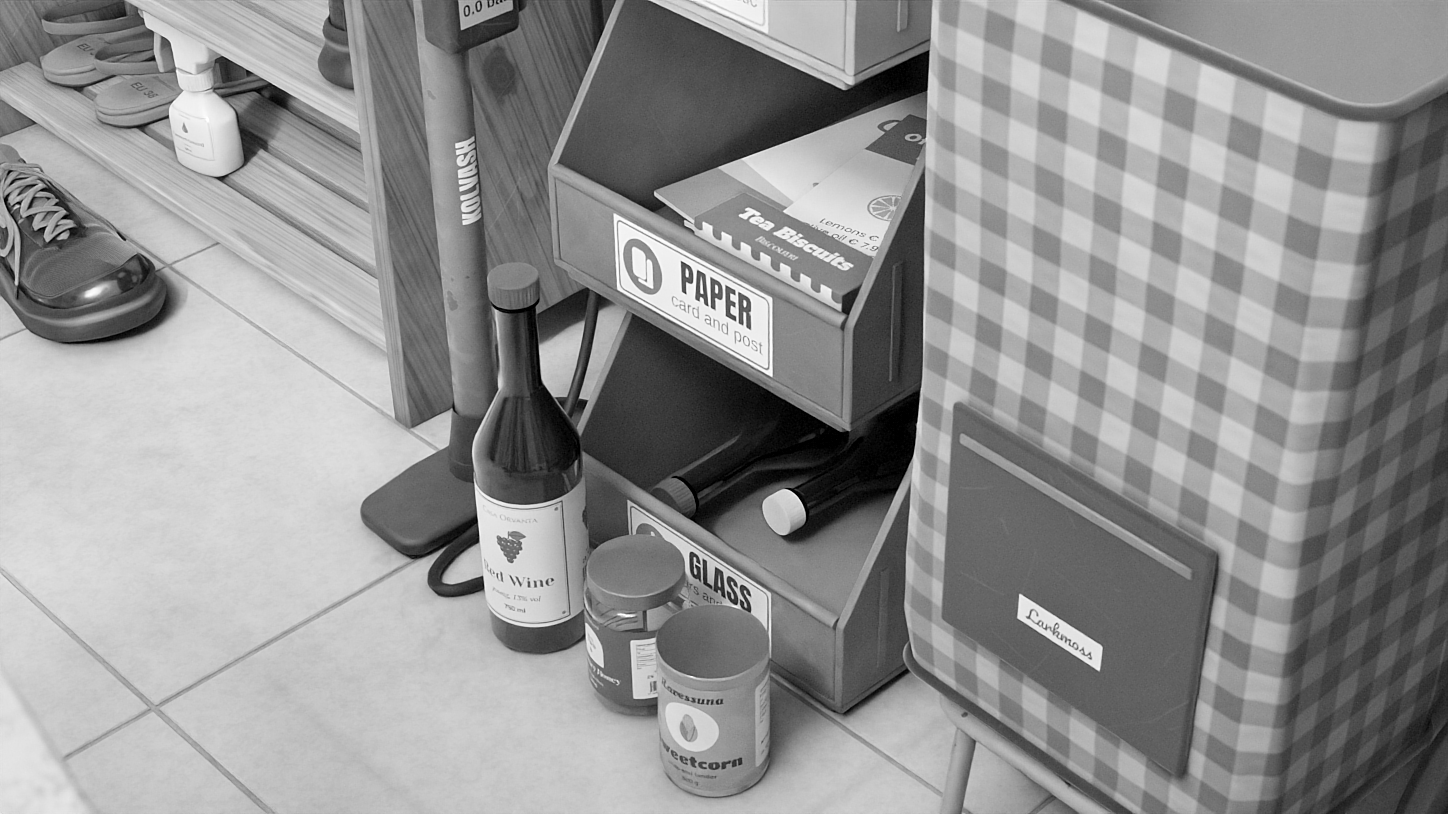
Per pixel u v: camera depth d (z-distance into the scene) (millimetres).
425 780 1549
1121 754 1300
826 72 1304
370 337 1878
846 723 1589
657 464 1778
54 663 1650
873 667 1587
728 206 1484
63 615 1693
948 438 1300
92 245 1998
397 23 1680
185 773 1558
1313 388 1079
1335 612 1193
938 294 1257
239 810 1529
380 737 1584
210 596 1708
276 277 1958
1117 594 1232
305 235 1992
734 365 1498
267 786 1546
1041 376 1220
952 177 1206
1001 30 1129
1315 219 1027
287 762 1565
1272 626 1168
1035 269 1187
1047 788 1363
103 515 1790
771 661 1620
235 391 1925
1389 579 1220
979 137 1175
